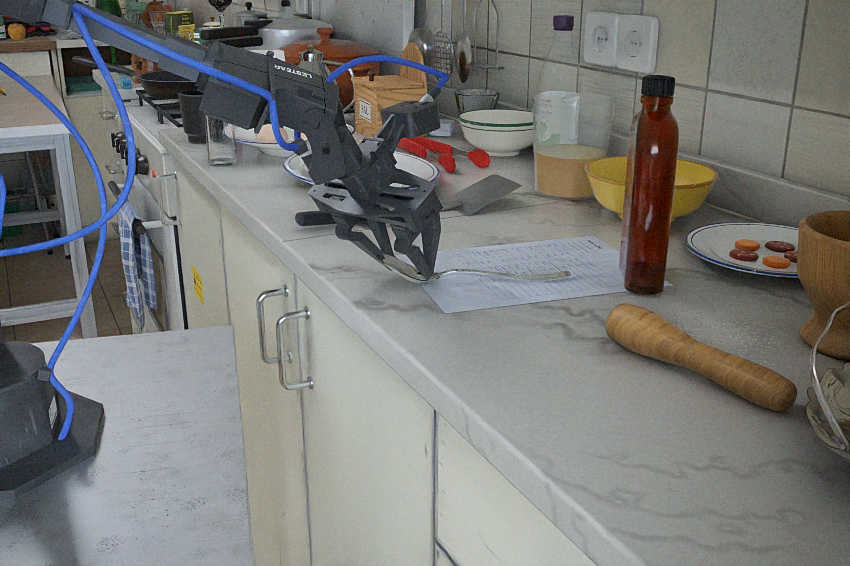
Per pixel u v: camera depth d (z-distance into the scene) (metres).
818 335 0.751
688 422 0.638
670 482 0.565
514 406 0.661
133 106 2.221
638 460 0.590
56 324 3.043
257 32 2.104
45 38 3.616
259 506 1.501
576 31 1.432
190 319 1.830
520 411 0.654
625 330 0.734
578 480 0.568
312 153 0.779
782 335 0.785
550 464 0.586
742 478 0.570
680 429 0.629
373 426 0.910
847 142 1.005
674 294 0.880
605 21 1.342
